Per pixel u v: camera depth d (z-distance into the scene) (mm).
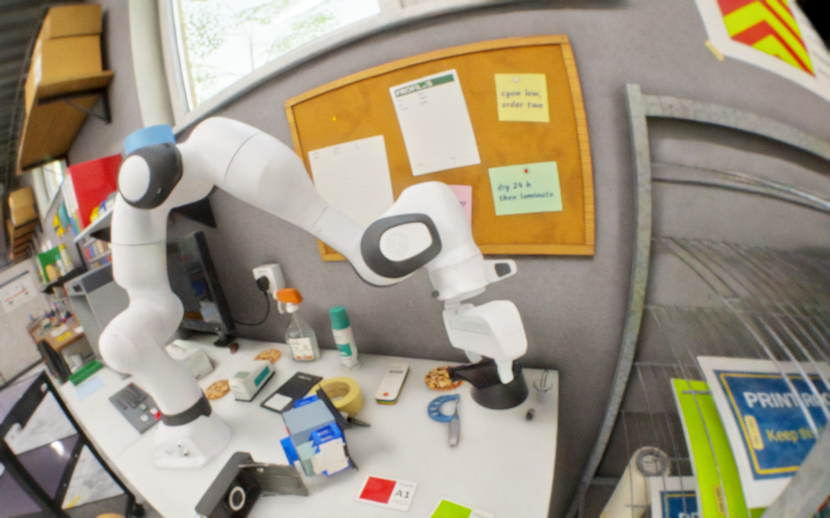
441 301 806
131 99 989
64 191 1085
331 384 805
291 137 775
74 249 2162
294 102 701
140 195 388
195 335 1442
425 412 706
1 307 3820
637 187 434
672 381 482
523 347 401
